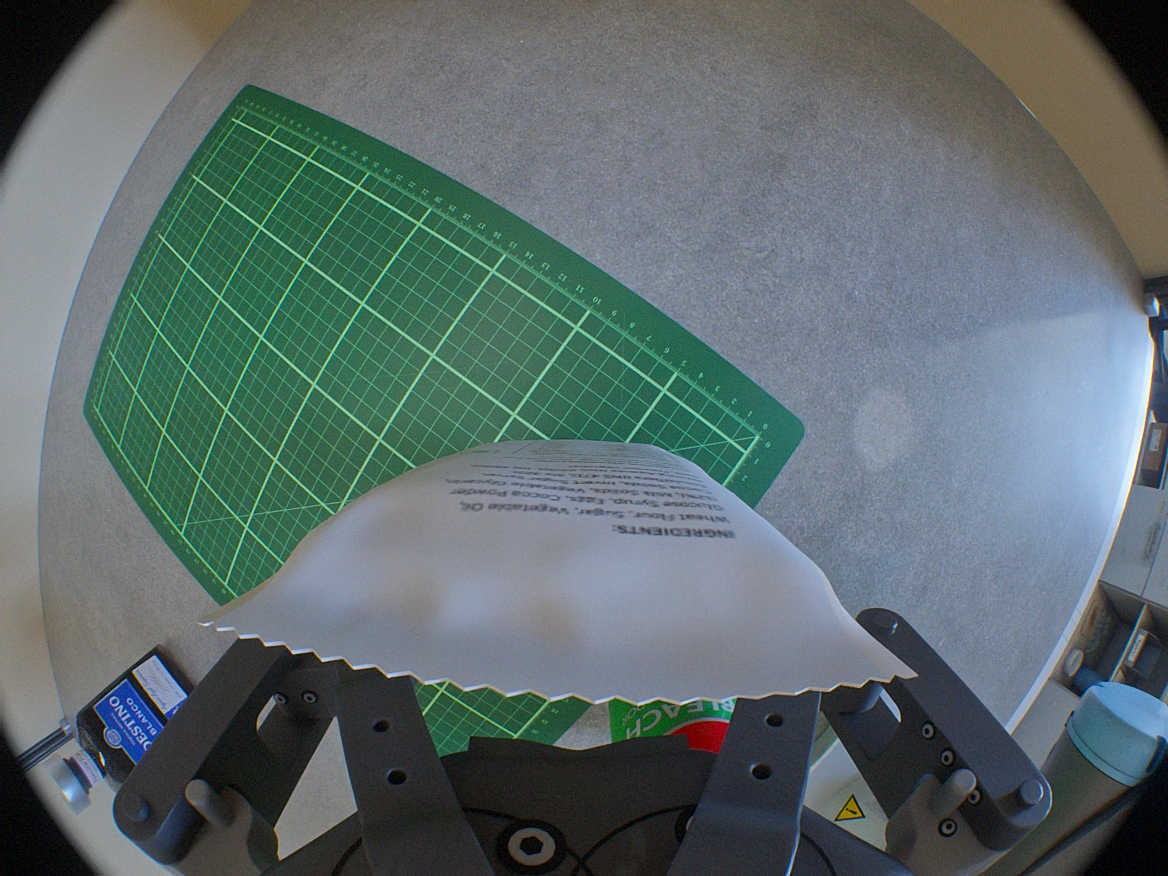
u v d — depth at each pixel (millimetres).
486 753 56
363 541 59
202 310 222
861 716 75
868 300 219
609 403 223
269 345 224
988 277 215
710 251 219
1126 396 216
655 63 210
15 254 124
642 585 55
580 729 240
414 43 210
